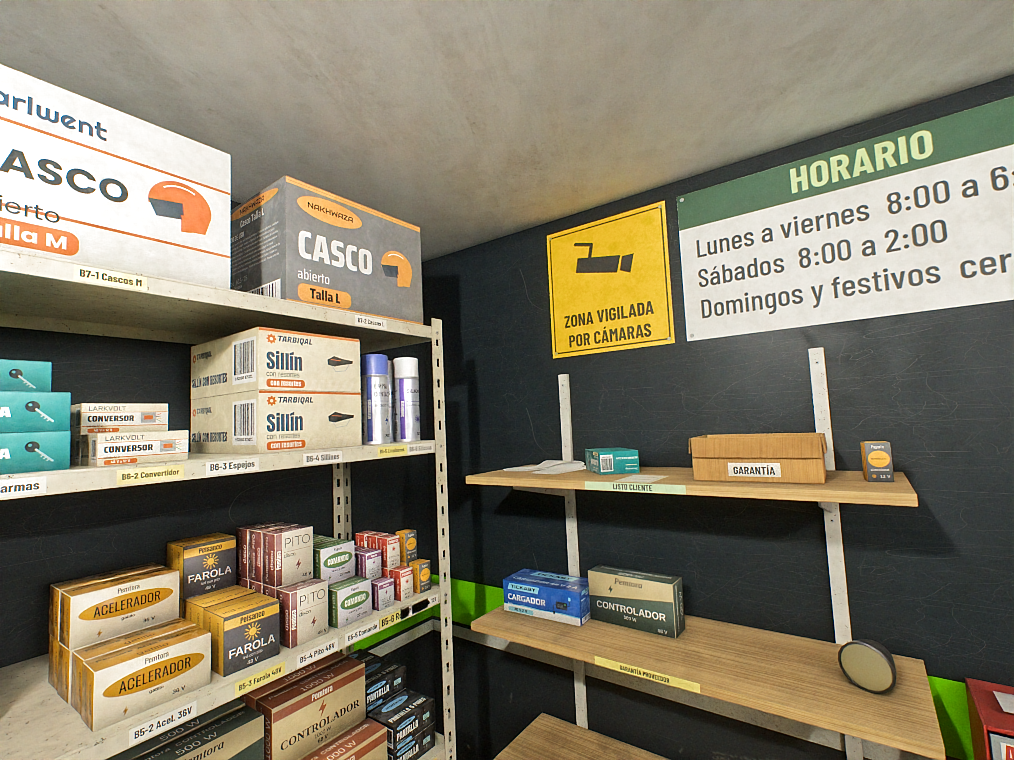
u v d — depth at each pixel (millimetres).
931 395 912
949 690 881
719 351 1133
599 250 1321
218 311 916
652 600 1049
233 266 1029
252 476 1191
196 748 777
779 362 1060
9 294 755
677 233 1201
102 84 792
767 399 1071
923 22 738
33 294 760
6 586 840
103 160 687
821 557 1002
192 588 873
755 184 1100
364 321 1004
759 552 1068
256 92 826
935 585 898
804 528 1021
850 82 867
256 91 824
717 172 1152
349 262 1013
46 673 797
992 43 787
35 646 863
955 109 908
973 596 868
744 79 847
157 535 1023
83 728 640
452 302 1633
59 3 642
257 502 1195
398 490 1556
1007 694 794
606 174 1158
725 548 1109
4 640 833
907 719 725
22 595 855
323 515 1336
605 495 1285
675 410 1187
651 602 1050
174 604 814
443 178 1143
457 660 1558
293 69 777
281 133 943
